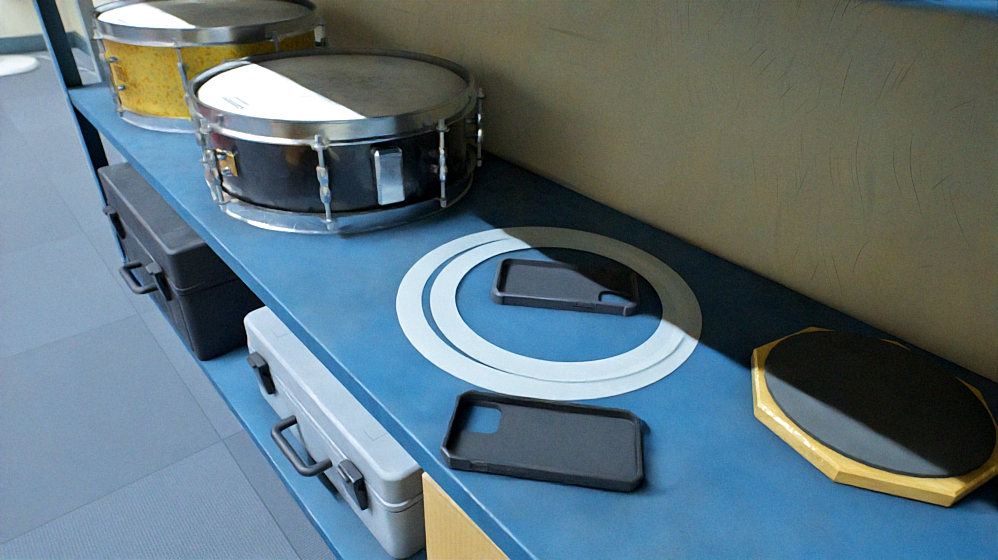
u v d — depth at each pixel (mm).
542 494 459
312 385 872
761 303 682
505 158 1048
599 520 442
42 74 3046
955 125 560
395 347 598
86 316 1421
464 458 467
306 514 905
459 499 474
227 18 1100
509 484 466
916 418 506
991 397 565
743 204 745
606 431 507
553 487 465
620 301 676
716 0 686
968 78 542
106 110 1152
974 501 467
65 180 2030
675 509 452
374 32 1217
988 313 591
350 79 887
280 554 940
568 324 638
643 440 507
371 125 726
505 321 639
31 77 2997
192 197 857
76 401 1194
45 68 3137
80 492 1021
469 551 580
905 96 582
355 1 1231
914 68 569
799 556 423
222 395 1096
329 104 787
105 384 1236
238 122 723
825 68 626
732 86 705
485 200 879
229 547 947
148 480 1045
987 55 527
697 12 707
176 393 1221
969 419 507
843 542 433
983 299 590
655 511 450
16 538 948
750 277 727
